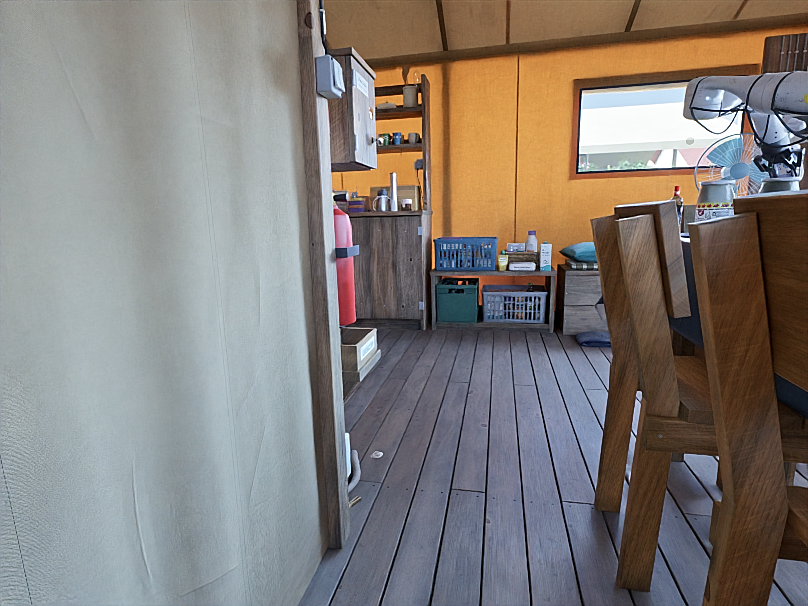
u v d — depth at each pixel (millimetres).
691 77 3208
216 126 705
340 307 1156
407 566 1125
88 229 494
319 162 1004
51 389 442
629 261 907
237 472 769
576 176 3488
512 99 3483
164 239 587
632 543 1015
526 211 3622
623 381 1230
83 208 487
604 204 3478
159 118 569
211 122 694
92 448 492
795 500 616
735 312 567
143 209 560
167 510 615
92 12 494
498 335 3259
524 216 3632
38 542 432
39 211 430
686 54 3184
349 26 3325
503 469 1543
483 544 1222
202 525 670
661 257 889
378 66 3646
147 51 549
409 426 1878
